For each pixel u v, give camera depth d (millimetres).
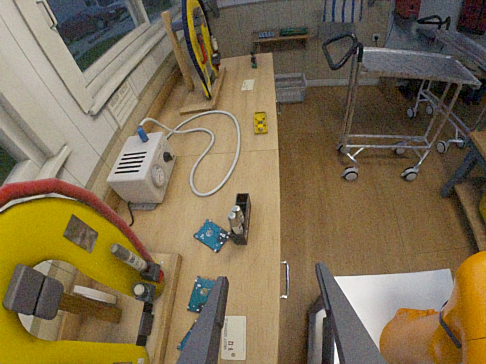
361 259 1339
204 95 1139
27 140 495
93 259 356
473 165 1095
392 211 1476
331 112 2223
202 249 660
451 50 1773
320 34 2043
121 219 438
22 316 396
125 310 563
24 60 423
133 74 936
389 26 1797
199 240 679
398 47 1952
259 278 579
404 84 2293
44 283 234
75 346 279
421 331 316
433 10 1512
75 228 321
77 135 645
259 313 525
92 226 361
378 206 1526
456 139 1474
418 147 1433
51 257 272
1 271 189
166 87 1218
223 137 935
